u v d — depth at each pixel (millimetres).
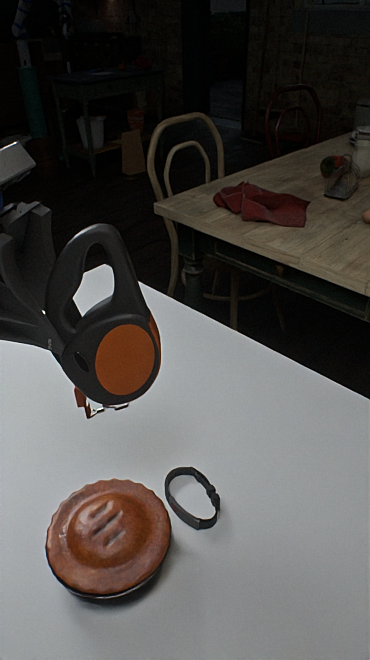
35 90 4072
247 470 548
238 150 4587
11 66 4356
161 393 659
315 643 397
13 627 412
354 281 994
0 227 384
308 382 670
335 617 414
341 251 1087
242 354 726
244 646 397
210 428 603
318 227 1201
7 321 422
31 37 6328
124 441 589
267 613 418
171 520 498
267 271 1269
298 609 420
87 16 6305
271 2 4410
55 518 459
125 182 3855
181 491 527
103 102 6206
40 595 435
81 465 559
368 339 2044
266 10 4486
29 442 590
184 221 1304
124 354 437
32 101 4105
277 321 2171
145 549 432
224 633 406
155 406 638
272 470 548
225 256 1367
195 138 5015
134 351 437
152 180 1686
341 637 400
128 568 417
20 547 475
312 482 533
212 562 459
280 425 605
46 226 429
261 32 4627
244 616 417
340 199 1362
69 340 436
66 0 3594
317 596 429
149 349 437
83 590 402
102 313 429
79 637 405
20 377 692
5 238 368
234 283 1719
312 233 1171
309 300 2313
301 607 422
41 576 450
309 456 563
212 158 4375
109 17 6022
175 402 643
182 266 2630
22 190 3761
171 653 394
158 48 5671
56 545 436
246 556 463
